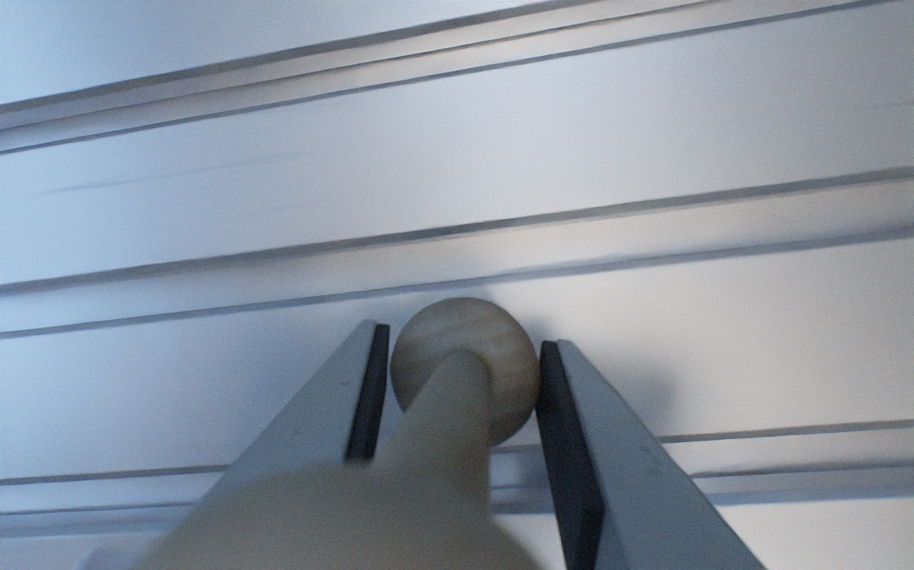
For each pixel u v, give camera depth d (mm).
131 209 133
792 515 103
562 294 114
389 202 122
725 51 113
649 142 114
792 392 105
